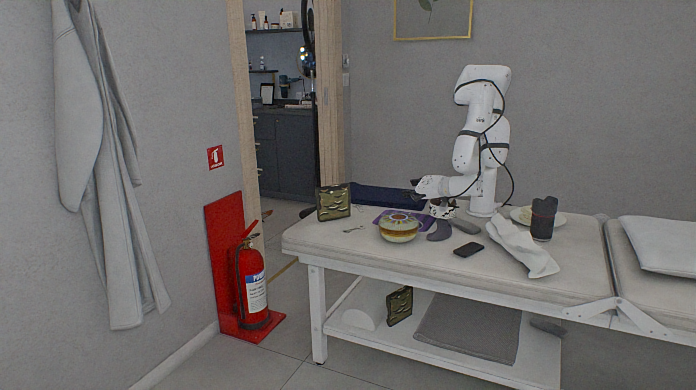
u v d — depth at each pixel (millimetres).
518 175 2809
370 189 2122
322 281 1771
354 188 2138
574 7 2414
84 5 1201
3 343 1257
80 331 1469
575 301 1274
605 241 1677
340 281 2566
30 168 1266
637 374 1795
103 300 1533
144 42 1558
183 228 1835
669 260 1278
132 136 1424
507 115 2731
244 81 2055
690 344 1226
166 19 1631
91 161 1280
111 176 1343
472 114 1540
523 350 1633
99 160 1327
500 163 1655
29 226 1282
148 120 1613
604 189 2618
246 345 2024
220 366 1893
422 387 1751
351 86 3127
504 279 1354
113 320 1436
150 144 1634
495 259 1441
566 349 1951
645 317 1198
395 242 1584
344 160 3192
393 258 1506
